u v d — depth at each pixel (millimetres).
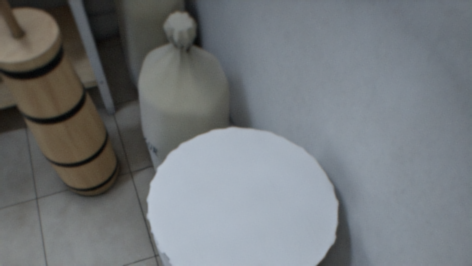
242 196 511
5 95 973
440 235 388
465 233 357
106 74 1196
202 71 678
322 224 488
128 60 1015
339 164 534
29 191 1007
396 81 385
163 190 520
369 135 450
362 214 515
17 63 581
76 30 1078
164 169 535
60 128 726
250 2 666
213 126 735
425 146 372
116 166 969
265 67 682
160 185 523
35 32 607
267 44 647
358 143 476
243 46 756
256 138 555
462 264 372
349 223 556
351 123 478
